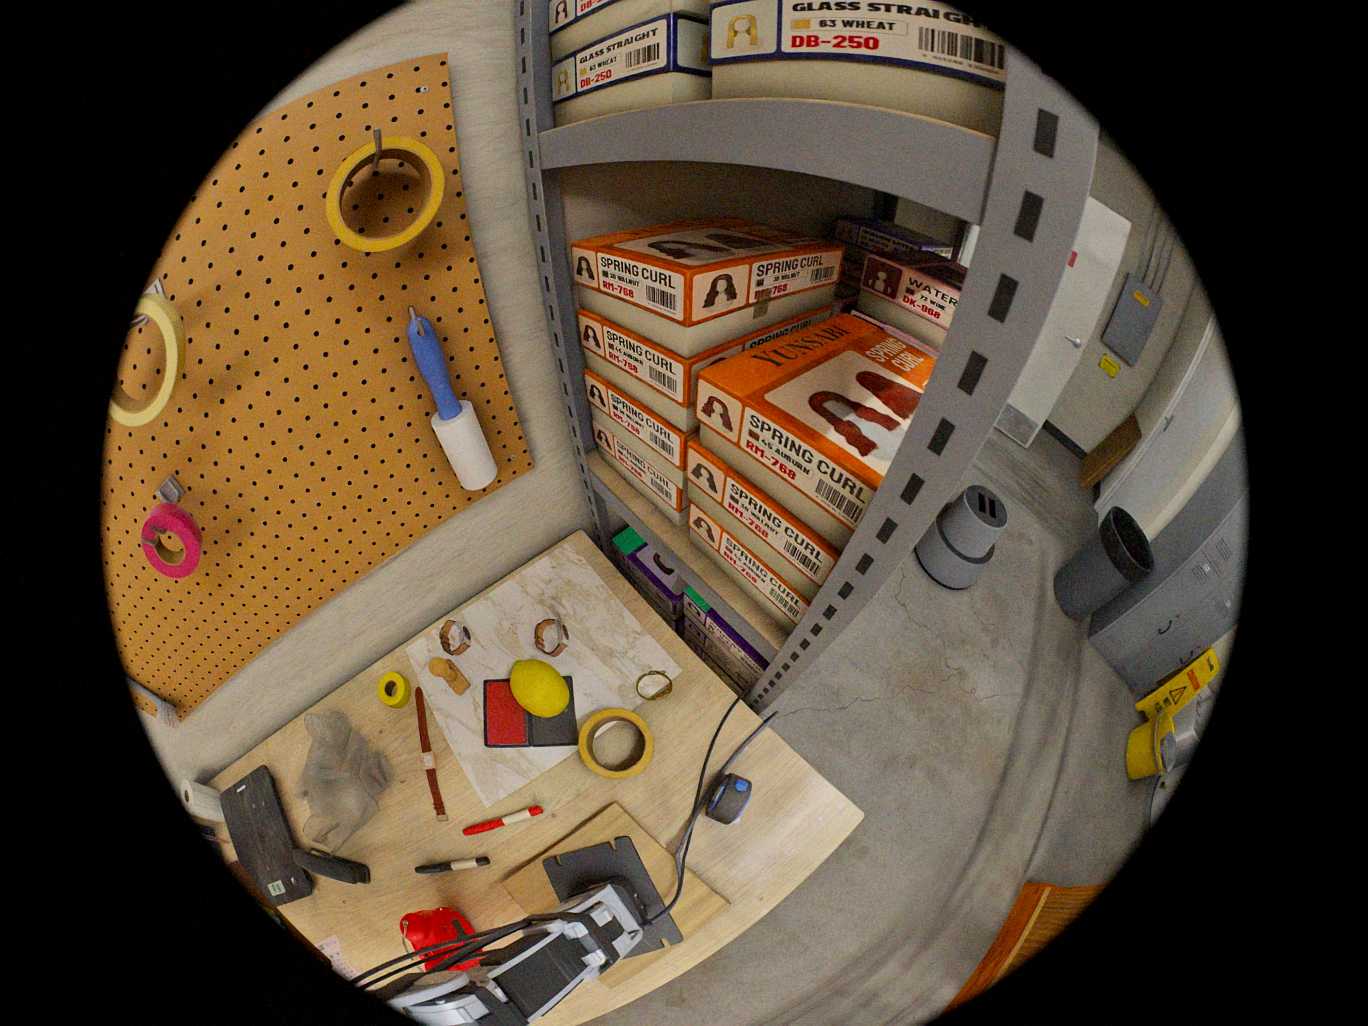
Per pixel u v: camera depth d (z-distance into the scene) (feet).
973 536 4.665
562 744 1.621
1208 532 1.824
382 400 1.136
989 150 0.231
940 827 3.047
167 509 0.482
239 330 0.589
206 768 0.887
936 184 0.320
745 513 1.263
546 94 0.777
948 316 1.168
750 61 0.400
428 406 1.292
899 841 3.046
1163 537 3.092
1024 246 0.277
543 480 2.062
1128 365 5.072
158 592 0.569
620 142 0.654
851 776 3.694
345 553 1.325
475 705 1.718
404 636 1.933
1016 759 3.383
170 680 0.637
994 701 4.019
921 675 4.439
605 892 0.942
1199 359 2.327
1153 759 1.961
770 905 1.112
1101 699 3.535
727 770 1.571
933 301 1.184
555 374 1.708
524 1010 0.324
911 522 0.666
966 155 0.260
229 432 0.709
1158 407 4.048
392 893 0.952
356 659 1.725
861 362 1.168
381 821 1.215
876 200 2.332
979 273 0.350
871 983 1.732
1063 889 1.366
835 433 0.922
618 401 1.533
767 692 1.686
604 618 2.073
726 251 1.063
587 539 2.407
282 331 0.716
